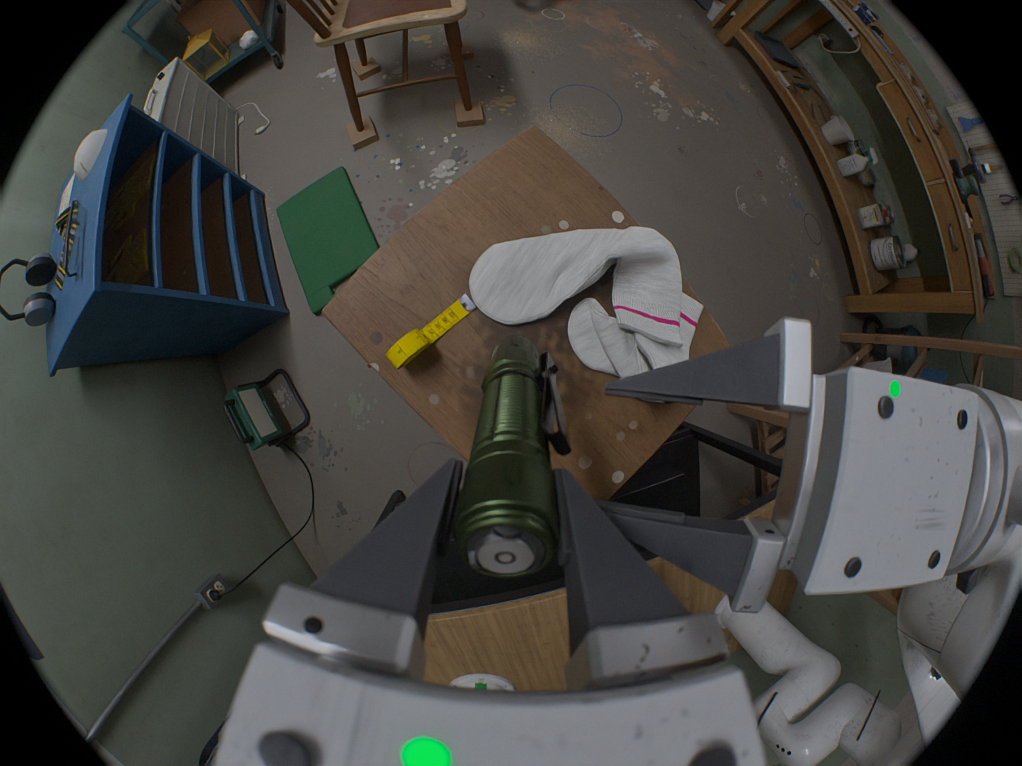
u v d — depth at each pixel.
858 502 0.051
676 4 0.822
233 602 0.616
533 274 0.366
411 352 0.327
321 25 0.349
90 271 0.194
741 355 0.085
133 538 0.377
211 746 0.208
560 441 0.103
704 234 1.028
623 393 0.104
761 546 0.075
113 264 0.339
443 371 0.382
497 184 0.358
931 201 0.349
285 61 0.753
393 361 0.334
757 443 1.159
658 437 0.416
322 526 1.050
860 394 0.053
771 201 1.030
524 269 0.365
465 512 0.076
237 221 0.797
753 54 0.769
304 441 1.007
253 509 0.900
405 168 0.918
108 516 0.322
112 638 0.171
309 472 1.017
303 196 0.864
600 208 0.371
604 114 0.937
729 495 1.177
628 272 0.368
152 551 0.422
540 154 0.356
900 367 0.919
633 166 0.975
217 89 0.713
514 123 0.923
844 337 1.118
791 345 0.075
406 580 0.057
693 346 0.404
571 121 0.935
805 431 0.075
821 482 0.065
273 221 0.894
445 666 0.458
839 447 0.058
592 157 0.961
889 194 0.752
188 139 0.493
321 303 0.924
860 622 0.394
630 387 0.103
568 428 0.401
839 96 0.666
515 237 0.369
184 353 0.698
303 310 0.952
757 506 0.495
